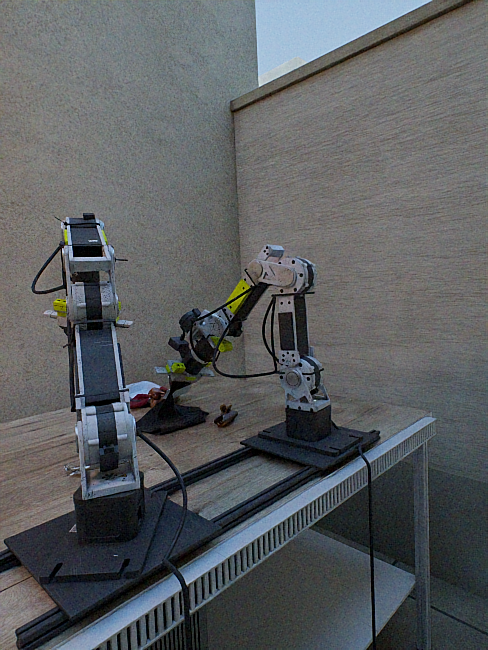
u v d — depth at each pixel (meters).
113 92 1.673
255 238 2.106
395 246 1.615
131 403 1.413
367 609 1.179
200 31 1.975
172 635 0.826
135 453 0.617
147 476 0.884
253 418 1.242
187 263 1.951
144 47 1.767
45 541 0.621
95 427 0.595
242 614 1.180
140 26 1.752
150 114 1.794
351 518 1.862
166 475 0.884
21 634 0.461
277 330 2.060
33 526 0.713
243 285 1.015
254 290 0.989
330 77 1.743
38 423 1.294
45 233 1.501
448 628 1.386
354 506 1.846
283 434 0.990
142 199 1.775
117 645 0.493
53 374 1.532
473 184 1.413
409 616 1.441
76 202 1.577
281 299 0.960
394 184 1.596
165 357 1.876
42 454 1.037
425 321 1.561
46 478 0.898
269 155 1.999
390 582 1.279
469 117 1.404
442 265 1.503
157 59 1.813
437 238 1.506
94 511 0.588
